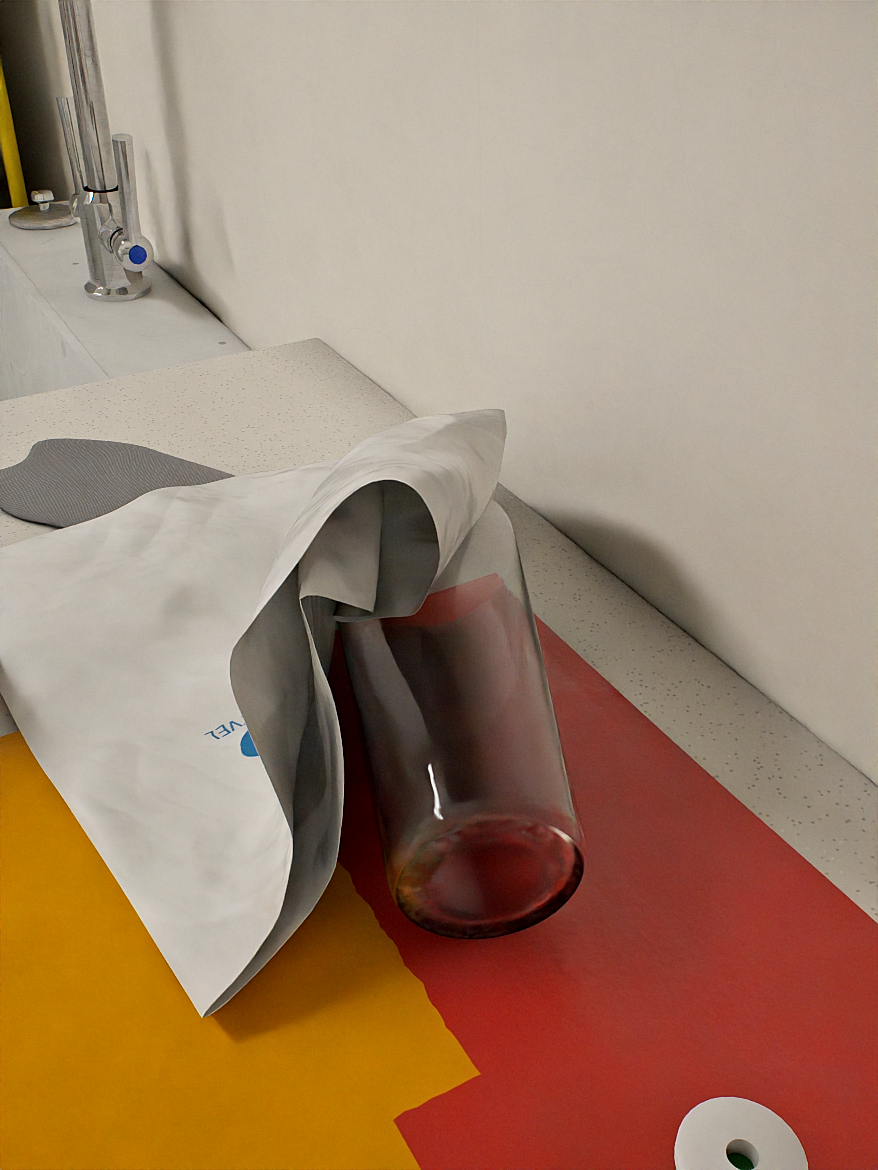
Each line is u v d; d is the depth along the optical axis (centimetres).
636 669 45.8
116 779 39.3
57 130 120.9
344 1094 30.6
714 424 43.3
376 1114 30.2
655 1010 32.8
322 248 70.2
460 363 59.1
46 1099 30.4
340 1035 32.1
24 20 120.2
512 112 49.1
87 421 63.6
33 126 130.3
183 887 35.9
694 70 39.2
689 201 41.2
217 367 69.7
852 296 36.0
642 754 41.6
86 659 44.8
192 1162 29.1
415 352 63.2
